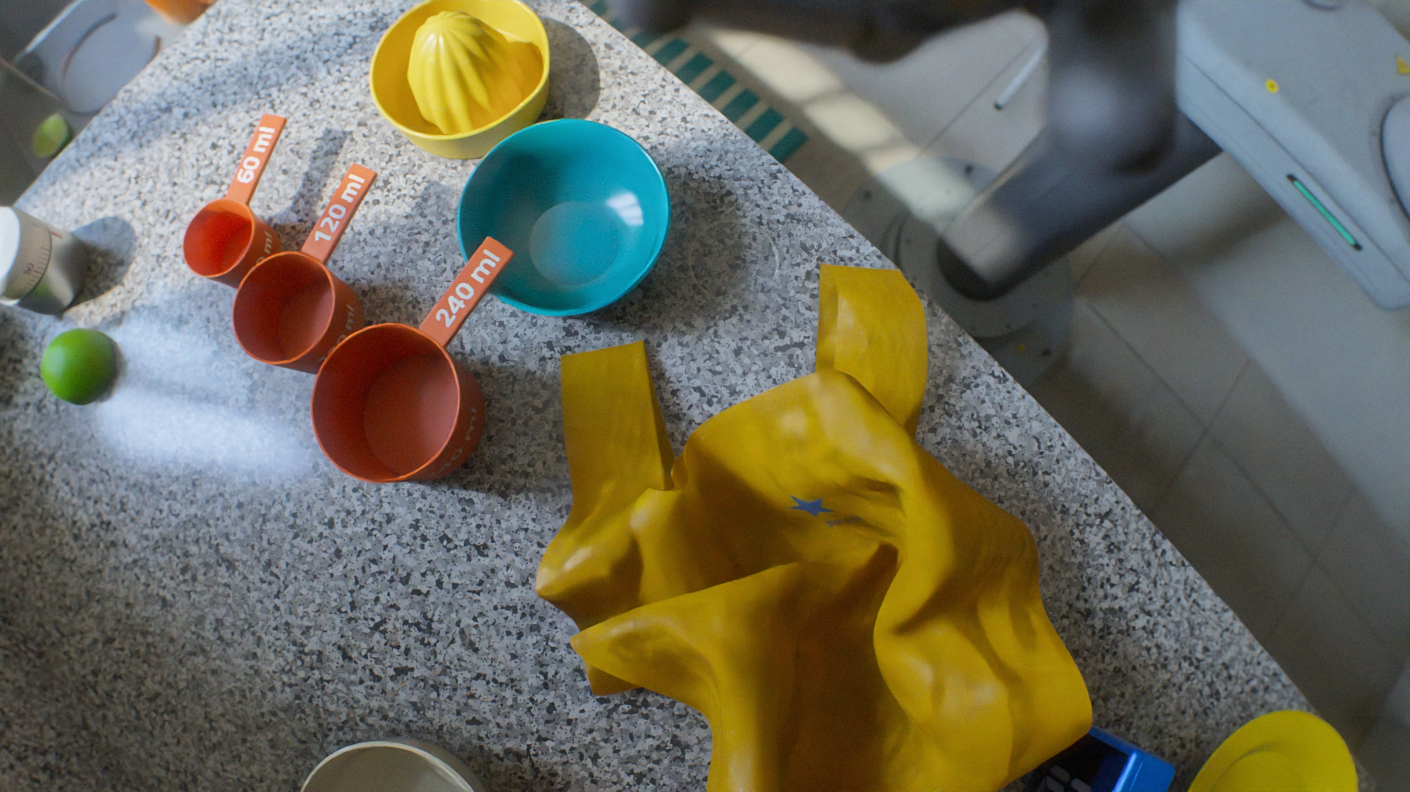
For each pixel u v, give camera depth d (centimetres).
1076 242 87.8
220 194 38.6
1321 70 44.5
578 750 34.3
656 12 8.0
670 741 34.5
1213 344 131.2
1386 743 112.1
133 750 33.2
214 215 35.7
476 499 36.2
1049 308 126.1
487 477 36.4
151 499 35.6
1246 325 126.0
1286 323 116.4
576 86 40.1
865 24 7.9
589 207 38.2
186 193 38.6
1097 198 75.1
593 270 37.7
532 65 39.8
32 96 62.3
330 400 32.8
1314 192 46.2
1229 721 35.0
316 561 35.4
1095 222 80.4
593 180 37.7
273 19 40.7
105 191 38.6
